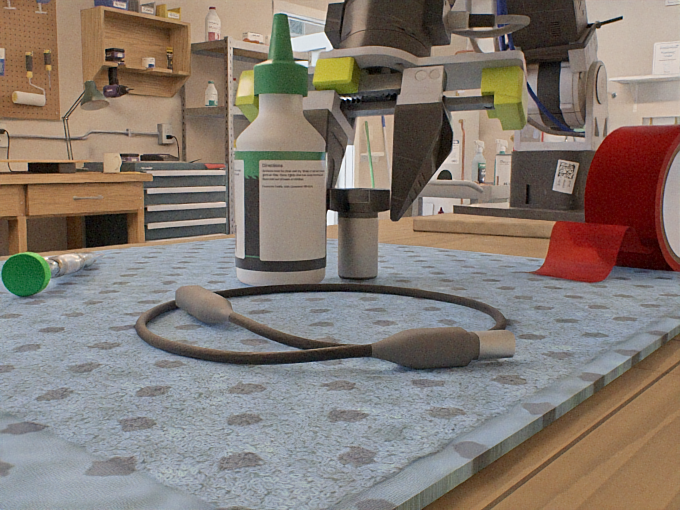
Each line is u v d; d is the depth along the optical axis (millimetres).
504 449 173
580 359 244
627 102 5772
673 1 5484
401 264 465
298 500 141
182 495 142
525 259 490
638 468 167
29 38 3779
